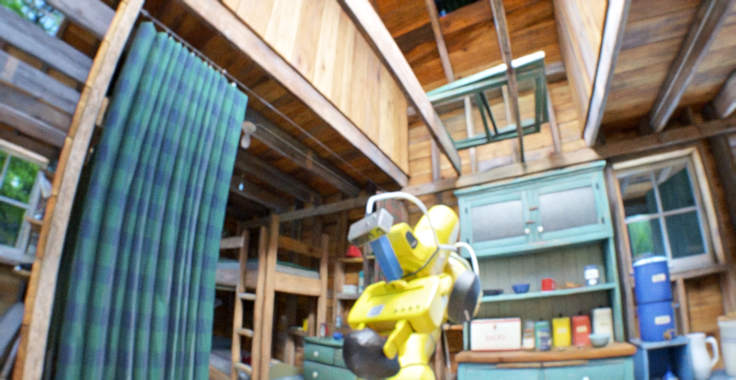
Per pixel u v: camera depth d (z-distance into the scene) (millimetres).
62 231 598
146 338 781
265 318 2357
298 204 3803
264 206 4170
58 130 1845
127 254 780
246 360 2752
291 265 2827
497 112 2733
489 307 2188
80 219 725
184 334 924
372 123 2403
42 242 544
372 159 2375
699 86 1420
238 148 2543
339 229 3255
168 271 898
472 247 2111
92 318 640
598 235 1631
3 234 6057
